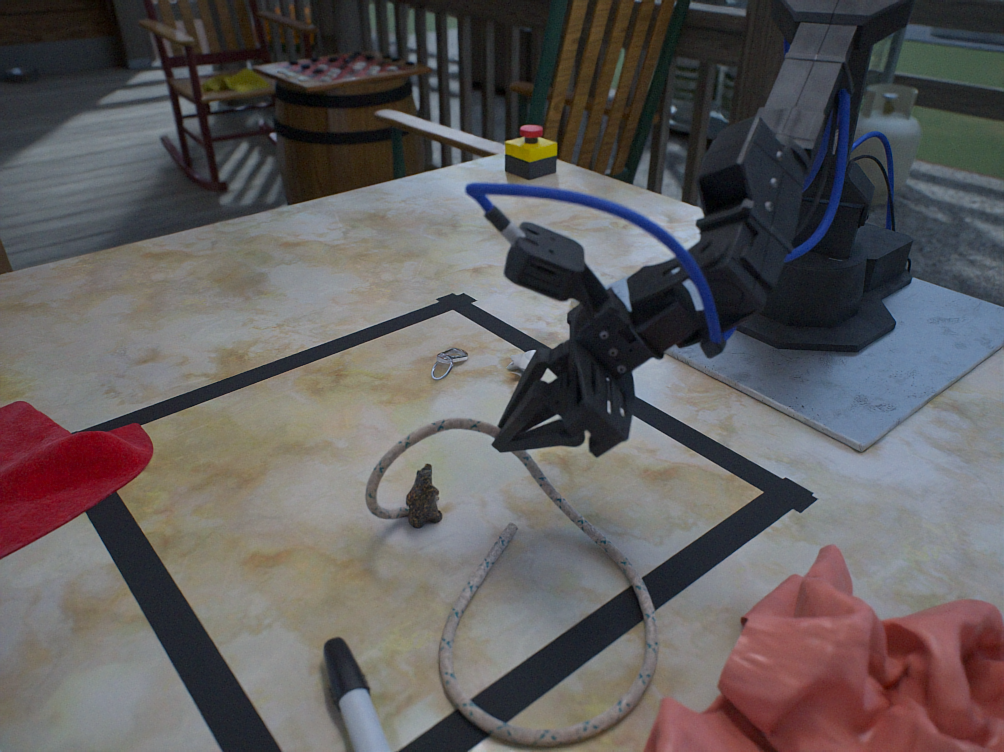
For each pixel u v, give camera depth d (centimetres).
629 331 53.2
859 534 64.8
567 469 71.6
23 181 366.4
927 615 51.4
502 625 56.7
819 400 79.7
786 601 57.0
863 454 73.7
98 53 567.8
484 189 48.1
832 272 87.3
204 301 99.3
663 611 57.9
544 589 59.6
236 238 116.5
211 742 49.2
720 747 45.8
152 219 328.6
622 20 183.2
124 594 59.1
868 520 66.2
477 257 111.3
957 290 275.9
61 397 81.1
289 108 271.6
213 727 50.0
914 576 61.0
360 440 75.1
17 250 300.7
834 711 46.9
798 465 72.3
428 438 75.4
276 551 62.8
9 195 350.6
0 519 65.6
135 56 570.1
